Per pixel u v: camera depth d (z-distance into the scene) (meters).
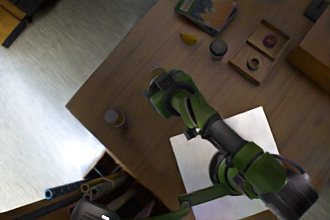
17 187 1.736
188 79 0.472
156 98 0.469
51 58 1.878
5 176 1.766
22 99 1.856
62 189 0.924
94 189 0.858
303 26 0.892
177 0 0.985
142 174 0.885
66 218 0.963
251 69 0.872
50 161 1.732
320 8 0.882
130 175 1.283
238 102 0.881
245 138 0.843
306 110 0.839
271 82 0.875
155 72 0.599
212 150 0.853
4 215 0.702
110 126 0.933
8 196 1.735
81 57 1.838
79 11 1.917
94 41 1.846
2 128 1.841
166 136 0.897
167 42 0.959
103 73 0.975
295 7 0.910
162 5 0.991
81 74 1.813
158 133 0.903
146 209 0.999
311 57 0.754
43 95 1.832
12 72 1.915
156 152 0.892
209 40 0.936
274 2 0.926
